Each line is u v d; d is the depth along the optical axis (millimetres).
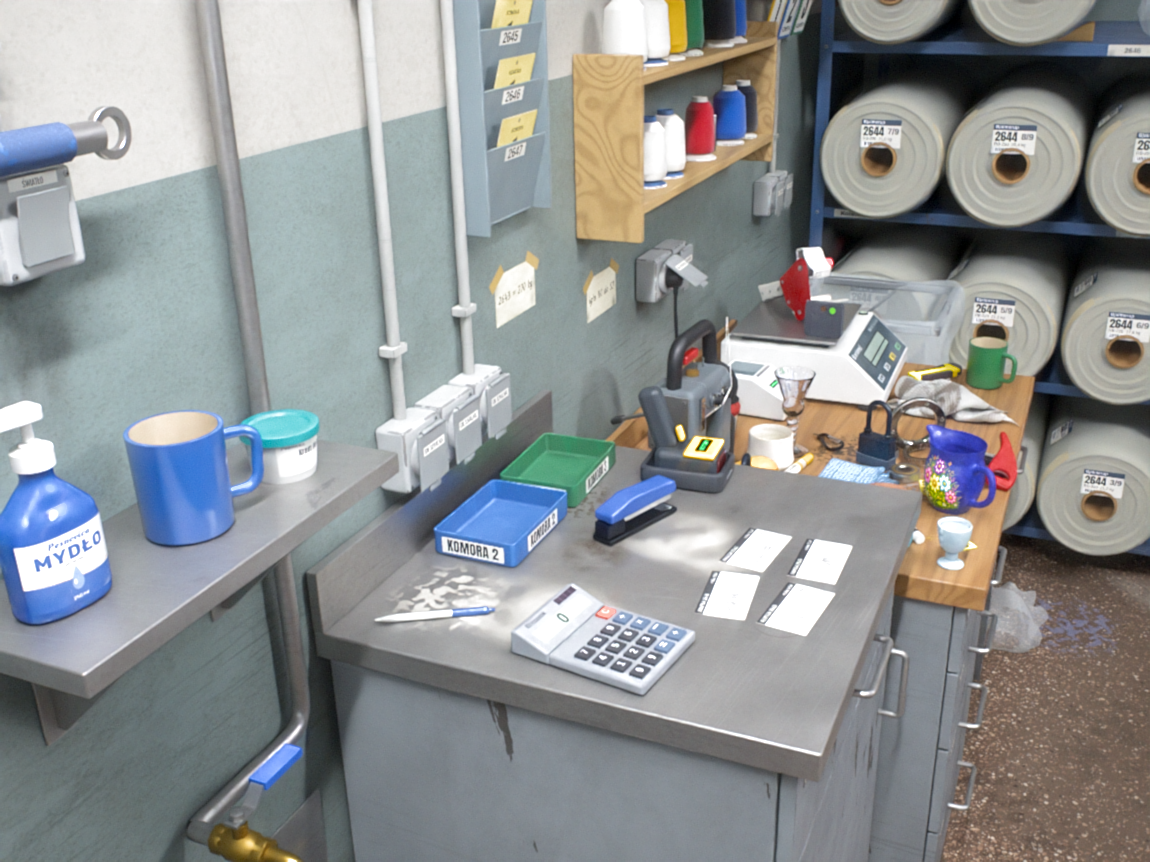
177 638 1161
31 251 877
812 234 3281
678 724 1198
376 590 1455
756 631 1347
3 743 978
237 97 1133
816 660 1290
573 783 1304
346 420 1383
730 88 2359
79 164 969
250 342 1163
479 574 1486
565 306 1924
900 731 1914
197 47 1074
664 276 2190
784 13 2676
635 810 1281
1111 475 3058
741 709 1211
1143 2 3522
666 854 1286
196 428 1032
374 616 1398
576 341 1986
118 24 986
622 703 1226
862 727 1613
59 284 967
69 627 880
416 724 1373
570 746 1286
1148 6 3520
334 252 1315
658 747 1235
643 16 1811
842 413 2413
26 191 870
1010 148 2860
